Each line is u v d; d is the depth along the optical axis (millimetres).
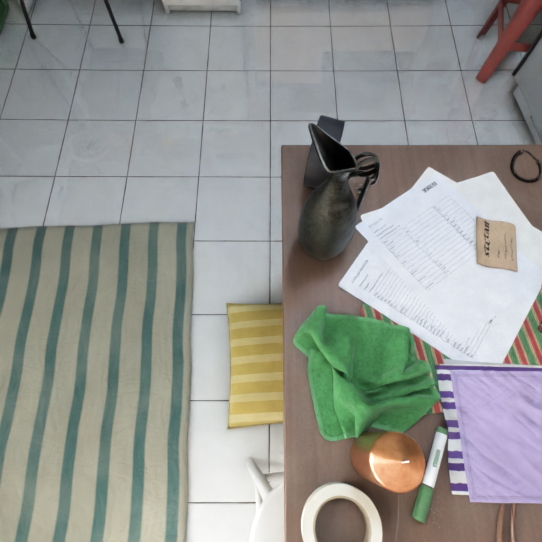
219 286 1509
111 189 1668
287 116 1809
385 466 493
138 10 2064
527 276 729
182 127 1787
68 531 1218
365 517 581
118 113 1817
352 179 813
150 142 1757
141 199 1650
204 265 1541
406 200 792
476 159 830
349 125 1790
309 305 715
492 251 746
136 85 1878
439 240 758
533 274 730
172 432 1314
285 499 604
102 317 1462
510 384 657
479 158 831
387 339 686
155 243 1568
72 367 1396
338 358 648
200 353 1416
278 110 1822
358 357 677
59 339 1432
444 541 584
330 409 647
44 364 1400
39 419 1334
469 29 2009
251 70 1912
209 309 1476
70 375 1386
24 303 1482
